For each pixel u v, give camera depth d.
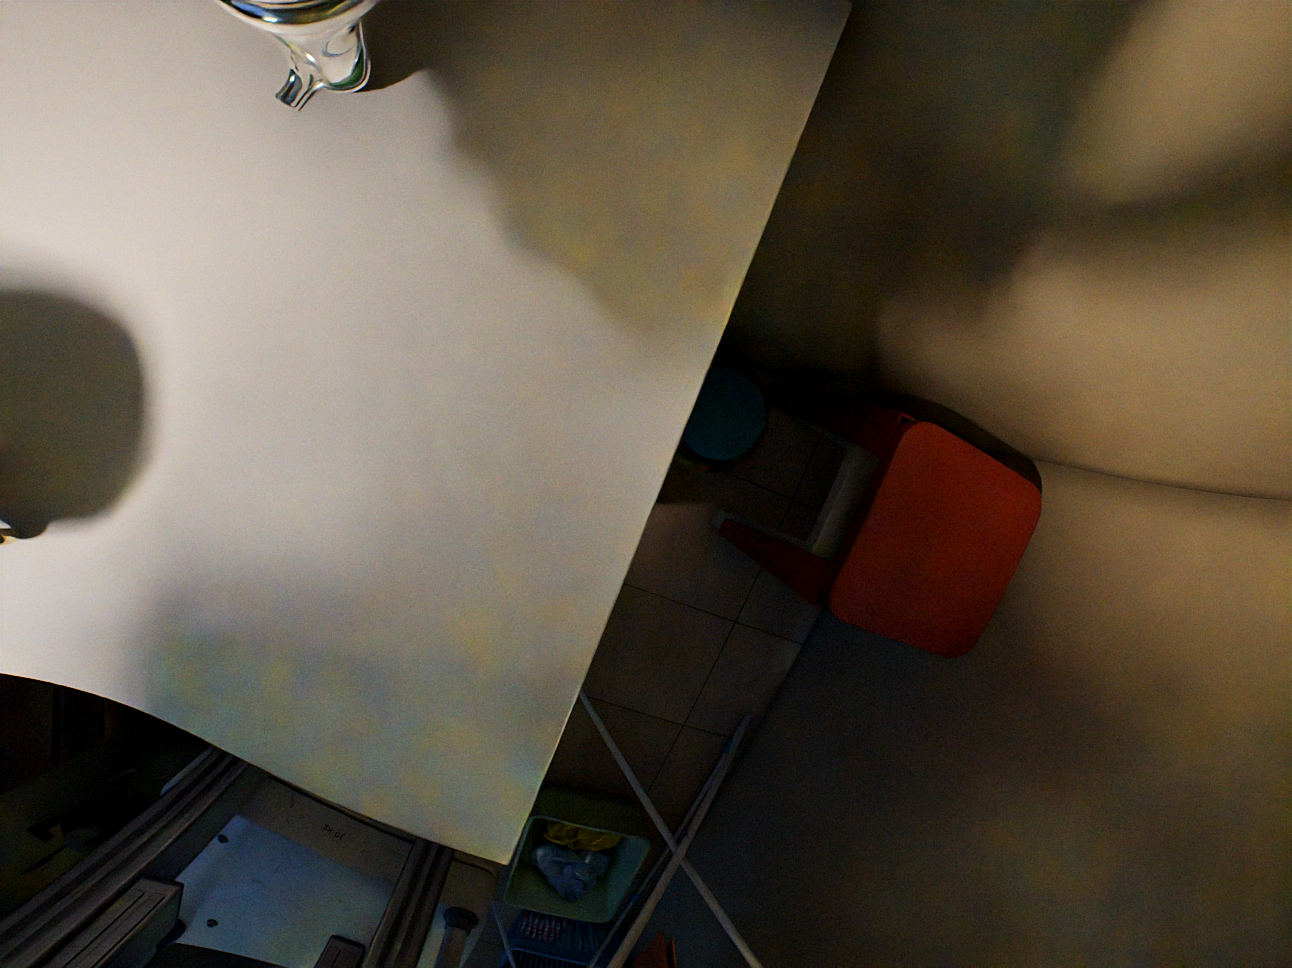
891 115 0.169
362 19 0.105
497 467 0.163
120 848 0.334
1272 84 0.112
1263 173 0.129
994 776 0.505
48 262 0.135
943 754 0.605
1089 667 0.437
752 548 0.784
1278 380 0.206
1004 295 0.268
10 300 0.138
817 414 0.712
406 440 0.160
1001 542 0.531
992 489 0.513
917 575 0.536
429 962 0.557
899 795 0.650
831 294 0.426
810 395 0.755
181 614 0.173
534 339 0.153
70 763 0.889
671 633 1.108
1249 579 0.329
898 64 0.140
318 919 0.531
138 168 0.129
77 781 0.917
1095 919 0.346
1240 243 0.149
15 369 0.144
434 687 0.184
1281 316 0.172
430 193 0.139
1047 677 0.489
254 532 0.165
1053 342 0.286
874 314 0.424
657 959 0.551
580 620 0.179
